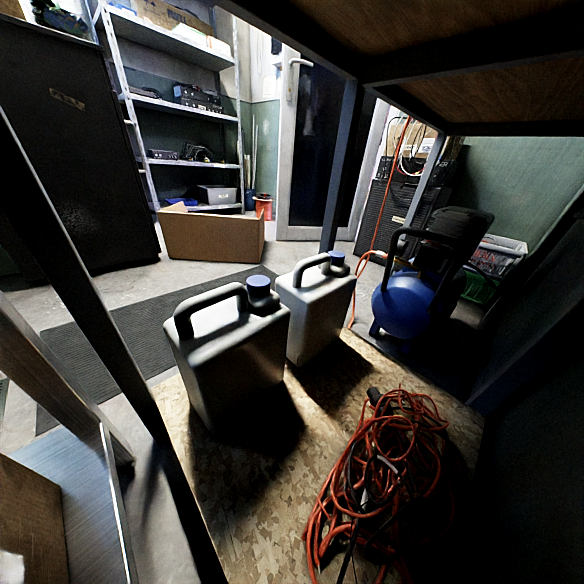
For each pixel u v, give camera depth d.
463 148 1.267
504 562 0.244
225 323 0.326
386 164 1.326
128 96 1.477
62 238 0.237
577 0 0.240
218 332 0.308
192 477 0.337
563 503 0.223
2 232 0.839
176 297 1.009
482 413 0.471
